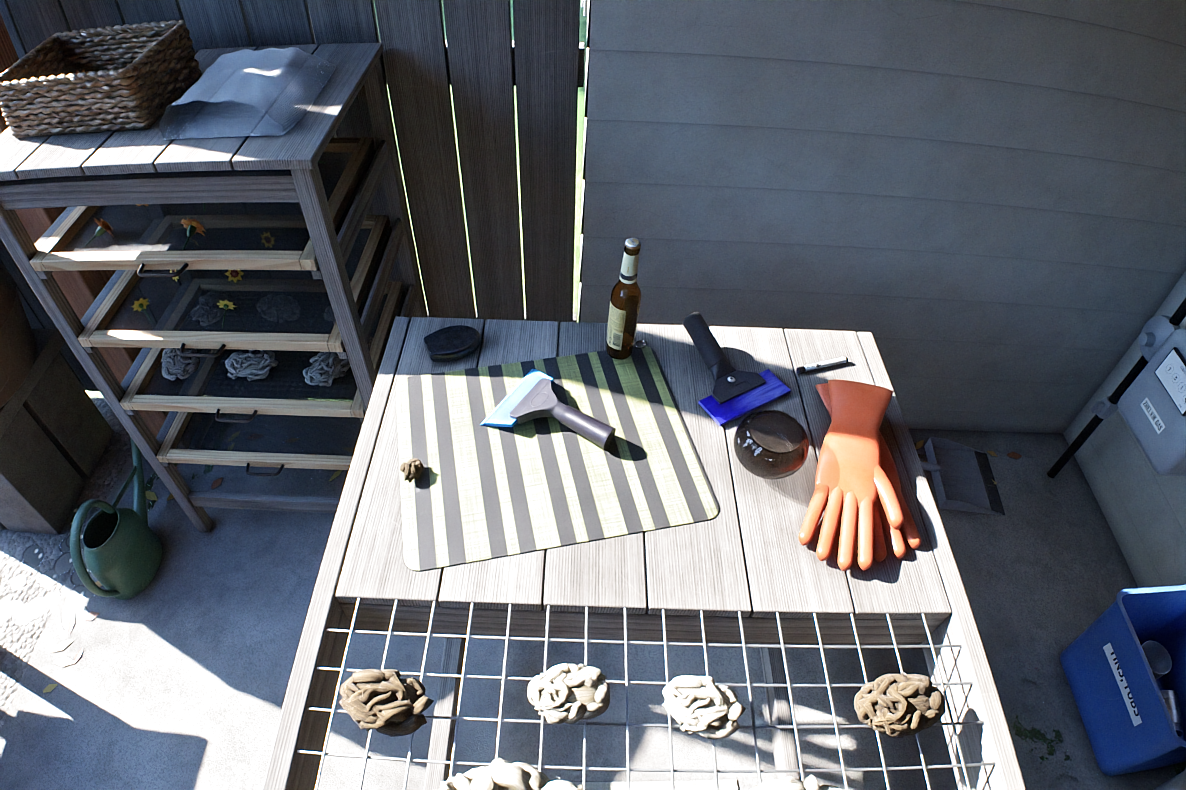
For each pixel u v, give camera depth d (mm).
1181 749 1291
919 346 1934
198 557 1852
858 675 1670
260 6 1303
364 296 1459
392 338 1210
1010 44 1284
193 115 1125
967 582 1842
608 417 1094
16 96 1036
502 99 1456
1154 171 1466
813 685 821
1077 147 1439
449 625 941
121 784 1448
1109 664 1488
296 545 1888
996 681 1653
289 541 1895
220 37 1349
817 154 1503
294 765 750
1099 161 1464
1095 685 1533
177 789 1452
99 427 2061
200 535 1899
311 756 803
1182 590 1479
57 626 1694
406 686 782
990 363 1971
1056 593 1815
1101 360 1943
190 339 1326
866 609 883
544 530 953
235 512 1953
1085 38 1256
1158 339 1613
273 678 1638
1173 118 1359
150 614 1734
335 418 1747
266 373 1551
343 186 1332
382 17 1326
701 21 1298
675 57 1357
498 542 939
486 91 1443
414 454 1037
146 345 1338
